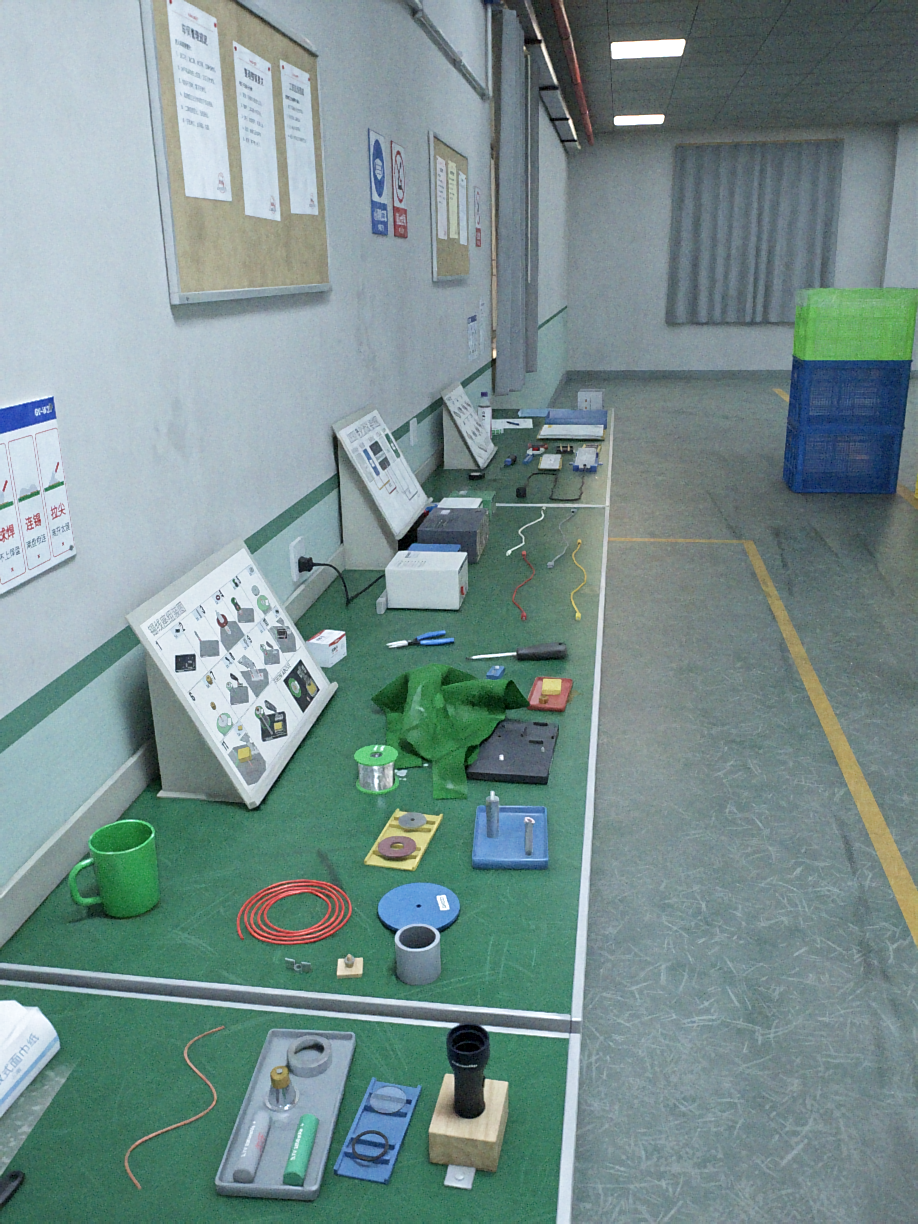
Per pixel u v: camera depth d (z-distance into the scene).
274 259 2.070
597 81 9.432
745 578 5.051
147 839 1.273
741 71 9.041
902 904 2.466
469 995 1.095
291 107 2.140
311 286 2.305
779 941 2.345
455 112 4.287
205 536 1.795
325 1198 0.855
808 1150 1.785
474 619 2.268
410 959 1.102
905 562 5.262
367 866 1.337
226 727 1.509
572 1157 0.890
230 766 1.475
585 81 9.421
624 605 4.690
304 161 2.240
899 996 2.157
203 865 1.346
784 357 13.606
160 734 1.504
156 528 1.601
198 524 1.763
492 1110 0.897
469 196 4.749
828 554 5.434
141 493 1.546
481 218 5.175
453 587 2.305
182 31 1.601
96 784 1.434
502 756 1.581
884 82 9.673
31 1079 0.982
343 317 2.647
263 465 2.080
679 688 3.761
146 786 1.554
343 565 2.658
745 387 12.792
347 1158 0.890
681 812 2.910
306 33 2.263
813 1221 1.649
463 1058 0.862
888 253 12.802
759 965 2.266
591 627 2.202
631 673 3.909
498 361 5.737
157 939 1.197
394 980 1.120
